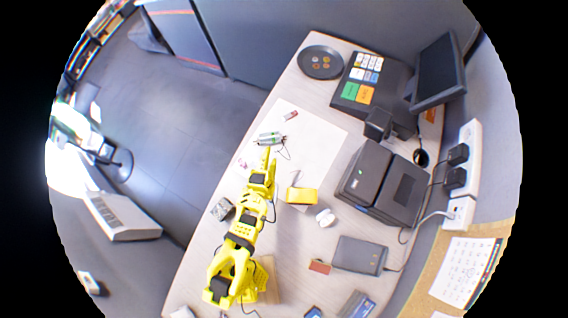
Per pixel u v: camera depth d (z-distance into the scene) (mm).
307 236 532
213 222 557
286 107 640
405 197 407
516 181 164
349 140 598
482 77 370
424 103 401
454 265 289
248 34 943
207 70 1580
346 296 475
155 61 1765
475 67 415
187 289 501
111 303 330
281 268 511
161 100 1597
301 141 606
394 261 491
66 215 482
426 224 514
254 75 1326
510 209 167
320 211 548
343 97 591
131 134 1530
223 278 290
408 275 465
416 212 395
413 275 442
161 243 1079
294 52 943
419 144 579
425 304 302
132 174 1422
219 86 1579
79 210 648
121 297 413
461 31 360
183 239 1262
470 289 182
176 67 1696
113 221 765
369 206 436
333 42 712
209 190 1347
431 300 292
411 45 573
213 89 1575
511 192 182
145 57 1813
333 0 567
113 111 1639
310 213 548
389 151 439
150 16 1026
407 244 488
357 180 425
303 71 658
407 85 541
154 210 1329
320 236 529
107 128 1587
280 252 524
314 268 445
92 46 1889
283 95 654
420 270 424
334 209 547
